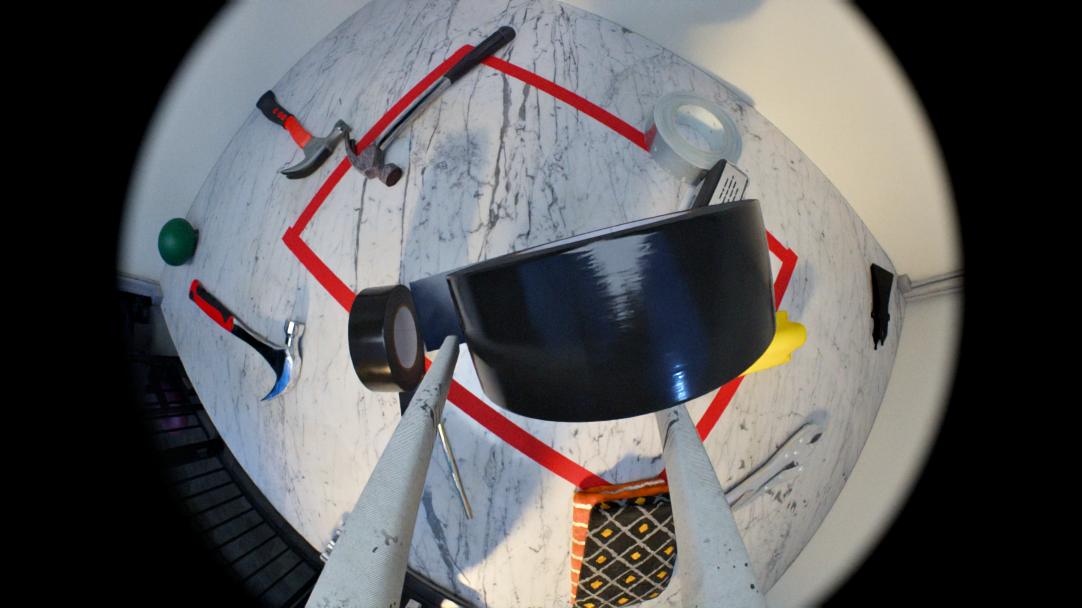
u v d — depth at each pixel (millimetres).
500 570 322
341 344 370
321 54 461
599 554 297
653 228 61
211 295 377
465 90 431
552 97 428
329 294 380
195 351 359
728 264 64
